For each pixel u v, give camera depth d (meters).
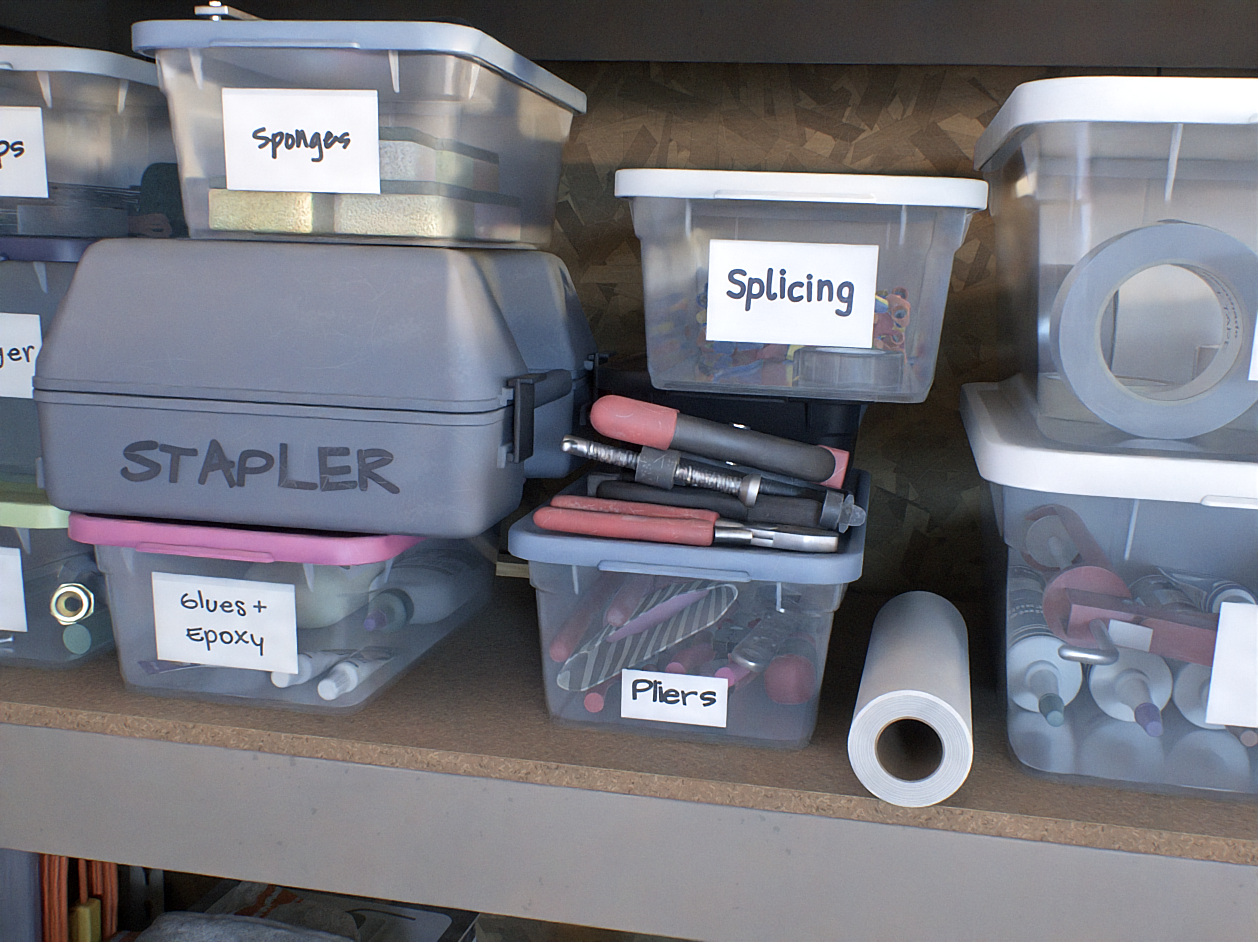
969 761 0.698
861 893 0.729
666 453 0.786
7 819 0.828
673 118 1.162
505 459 0.780
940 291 0.796
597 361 0.986
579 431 0.995
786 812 0.731
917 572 1.183
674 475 0.788
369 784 0.776
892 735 0.764
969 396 0.960
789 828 0.731
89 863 1.272
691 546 0.751
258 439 0.769
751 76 1.144
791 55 1.105
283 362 0.762
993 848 0.711
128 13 1.210
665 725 0.819
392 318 0.757
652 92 1.162
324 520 0.773
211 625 0.811
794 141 1.146
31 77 0.957
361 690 0.847
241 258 0.780
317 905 1.201
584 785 0.751
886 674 0.740
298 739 0.781
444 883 0.777
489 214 0.899
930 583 1.182
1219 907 0.693
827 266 0.741
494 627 1.016
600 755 0.767
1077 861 0.703
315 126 0.760
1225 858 0.688
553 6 1.136
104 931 1.282
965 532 1.169
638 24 1.125
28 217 0.897
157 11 1.204
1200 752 0.794
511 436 0.806
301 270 0.772
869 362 0.784
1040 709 0.792
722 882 0.743
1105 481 0.684
